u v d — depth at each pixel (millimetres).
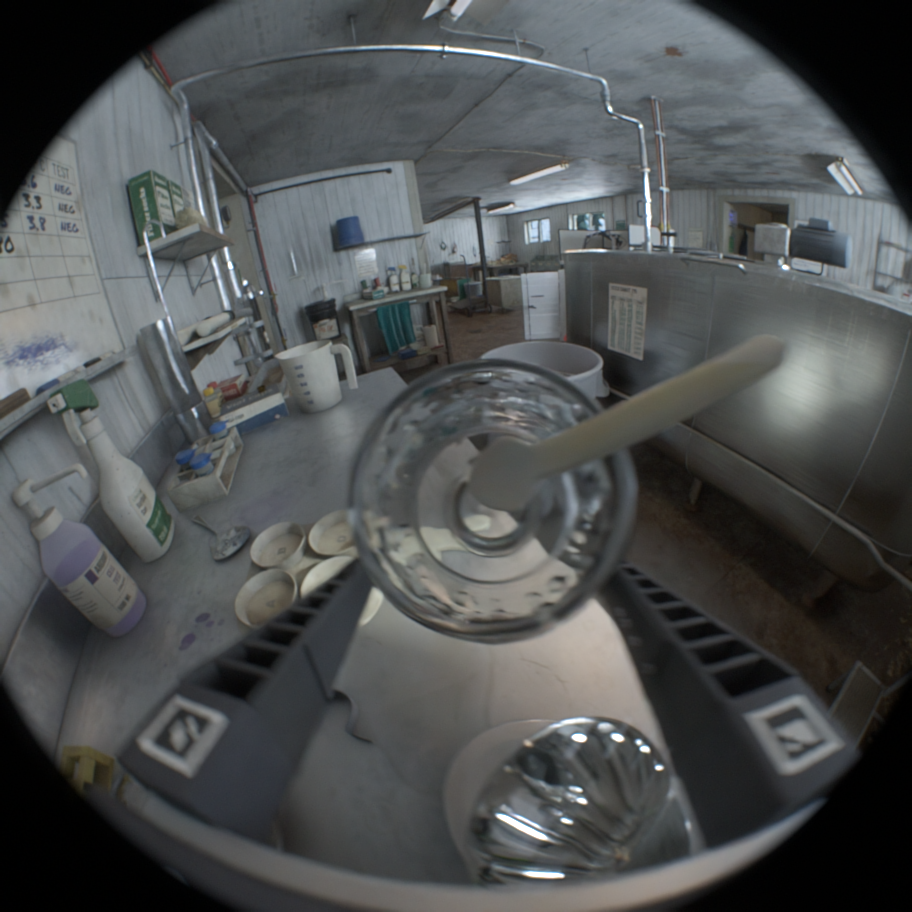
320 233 2763
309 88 1060
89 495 353
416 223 3043
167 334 566
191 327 812
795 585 962
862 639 646
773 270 666
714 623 62
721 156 2096
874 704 371
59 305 302
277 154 1783
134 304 569
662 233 1341
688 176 3153
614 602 95
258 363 1478
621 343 1360
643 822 94
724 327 880
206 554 375
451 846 127
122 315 516
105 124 331
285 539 382
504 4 554
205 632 275
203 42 476
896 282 1705
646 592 81
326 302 2765
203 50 515
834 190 1840
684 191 4047
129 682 212
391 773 173
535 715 200
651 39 708
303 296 2991
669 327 1095
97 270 402
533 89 1379
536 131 2140
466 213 7751
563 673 224
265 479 514
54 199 244
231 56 618
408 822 142
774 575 1038
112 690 200
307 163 2165
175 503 451
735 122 1303
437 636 268
